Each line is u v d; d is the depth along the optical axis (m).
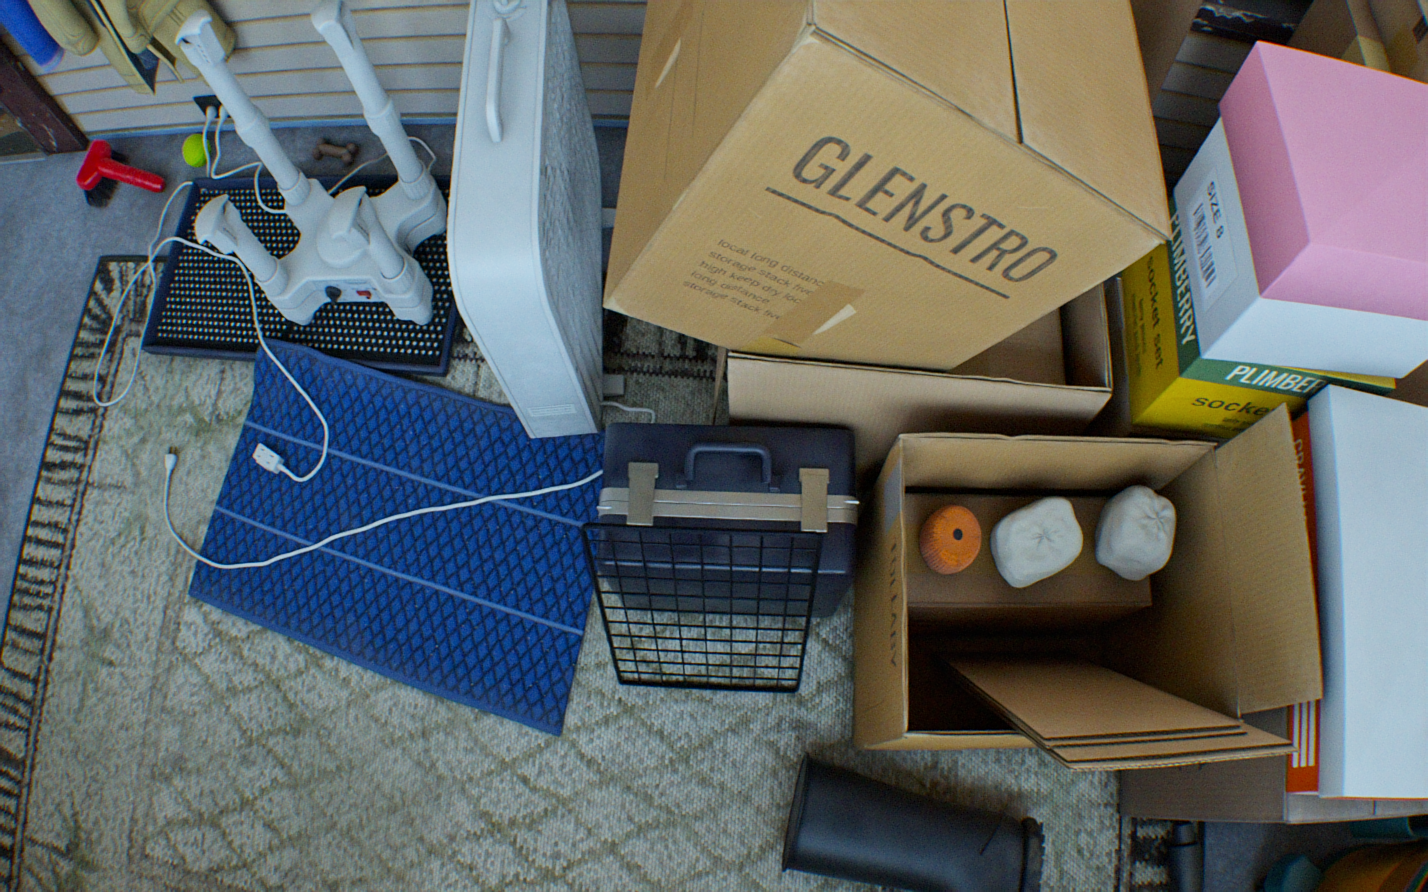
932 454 1.033
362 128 1.736
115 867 1.266
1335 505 0.768
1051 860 1.206
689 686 1.324
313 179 1.517
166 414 1.545
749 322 0.963
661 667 1.345
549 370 1.183
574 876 1.248
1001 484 1.113
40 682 1.381
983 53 0.654
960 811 1.173
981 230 0.749
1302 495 0.845
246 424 1.513
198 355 1.556
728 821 1.263
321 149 1.698
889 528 1.035
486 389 1.515
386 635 1.379
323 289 1.477
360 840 1.277
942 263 0.802
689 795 1.279
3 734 1.348
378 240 1.296
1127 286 1.056
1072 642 1.308
